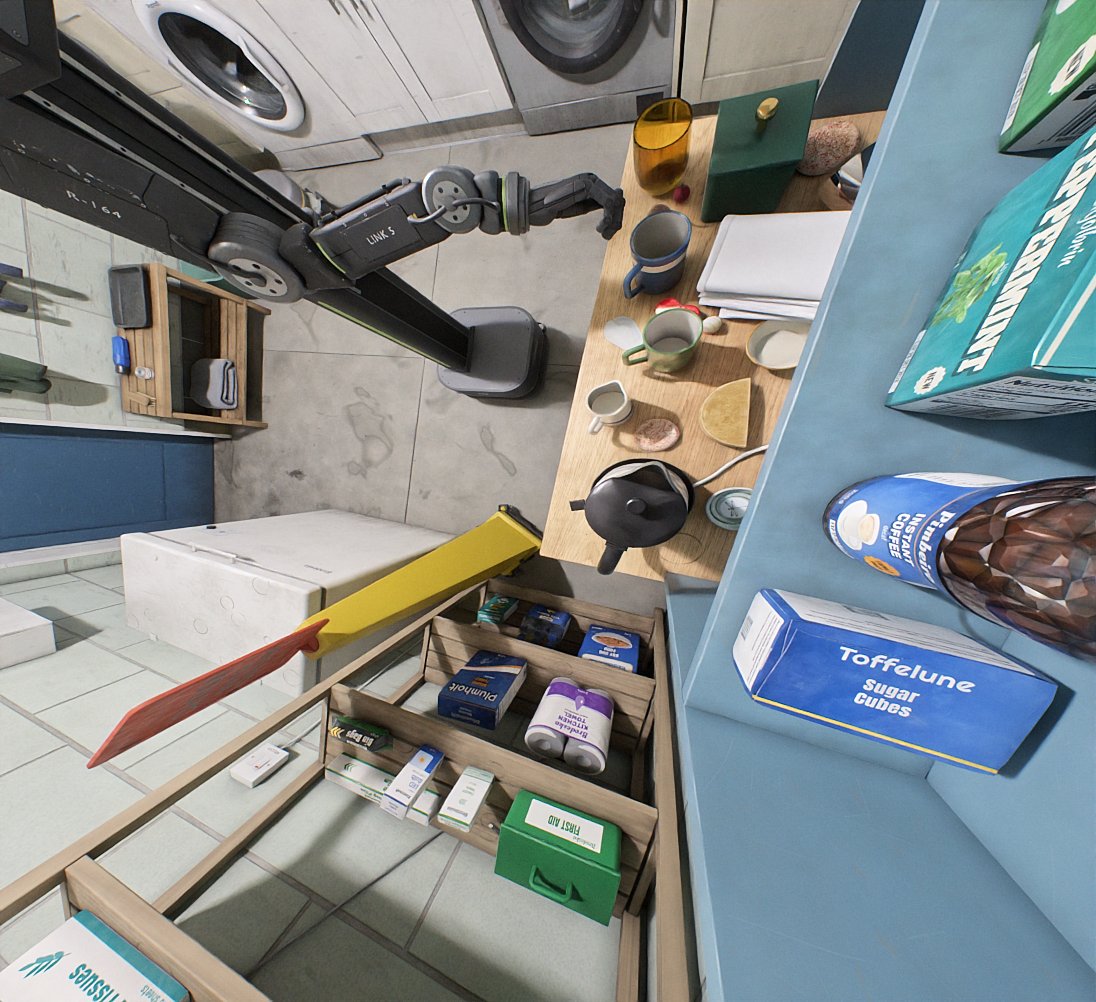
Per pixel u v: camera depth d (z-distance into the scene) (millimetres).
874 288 183
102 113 437
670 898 485
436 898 653
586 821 619
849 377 192
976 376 133
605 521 366
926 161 169
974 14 157
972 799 184
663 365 489
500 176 1421
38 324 1414
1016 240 138
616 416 487
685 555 561
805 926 133
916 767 211
